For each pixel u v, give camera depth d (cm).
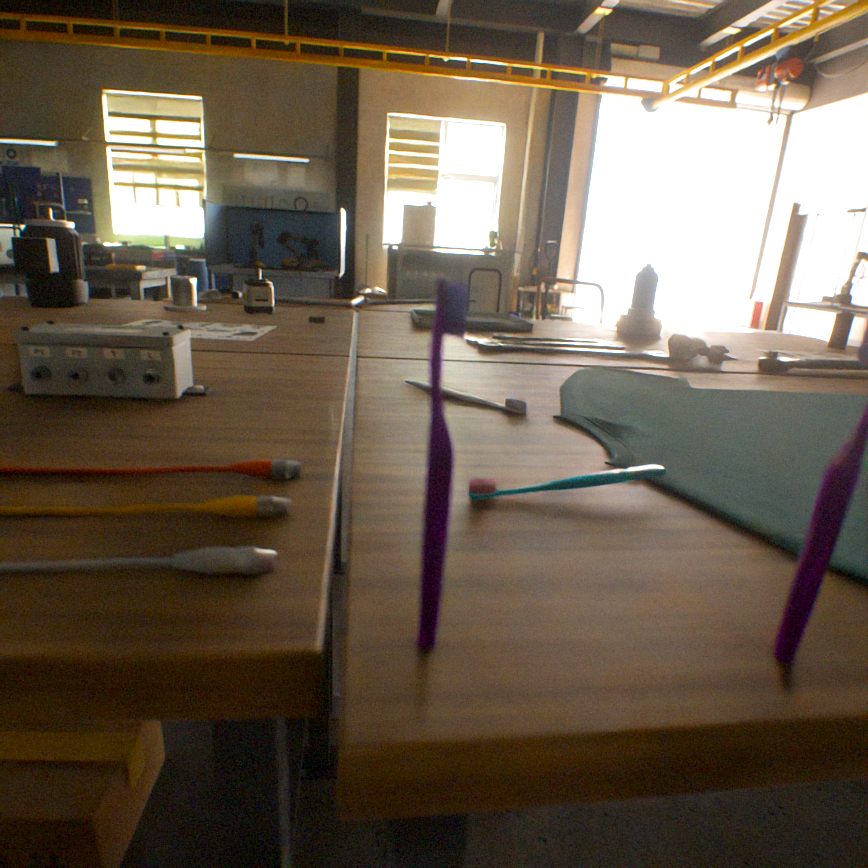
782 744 23.7
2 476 41.8
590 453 55.6
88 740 78.7
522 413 68.2
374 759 21.2
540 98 971.2
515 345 114.8
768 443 61.1
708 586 33.4
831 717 23.8
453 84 948.6
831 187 934.1
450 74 823.9
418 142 975.9
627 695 24.5
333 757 116.3
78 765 75.1
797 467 54.0
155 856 77.4
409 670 25.2
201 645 25.8
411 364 93.2
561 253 1060.5
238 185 959.2
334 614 163.4
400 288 526.6
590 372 94.0
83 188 929.4
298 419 60.3
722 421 68.9
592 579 33.4
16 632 25.7
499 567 34.1
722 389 87.7
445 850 30.5
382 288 1042.5
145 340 61.8
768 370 111.3
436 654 26.3
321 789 109.7
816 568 25.2
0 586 28.9
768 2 756.4
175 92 903.8
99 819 69.5
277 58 792.3
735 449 58.3
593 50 956.3
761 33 621.7
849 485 23.7
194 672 25.5
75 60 872.3
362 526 38.1
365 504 41.4
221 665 25.5
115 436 51.7
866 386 101.7
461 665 25.7
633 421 66.2
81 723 81.8
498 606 30.3
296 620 28.1
